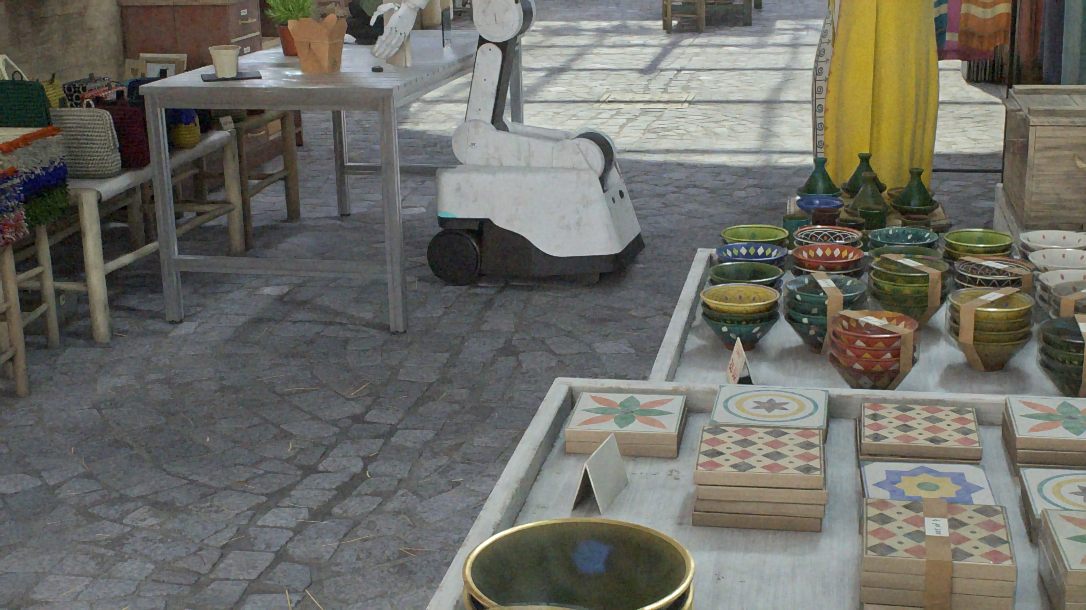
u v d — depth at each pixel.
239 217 5.366
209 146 5.084
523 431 3.643
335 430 3.674
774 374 1.558
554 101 8.741
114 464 3.495
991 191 6.112
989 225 5.539
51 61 6.103
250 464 3.479
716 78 9.519
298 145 7.512
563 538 0.928
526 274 4.790
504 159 4.906
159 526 3.155
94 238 4.328
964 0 5.721
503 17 4.777
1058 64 4.562
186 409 3.845
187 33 6.603
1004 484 1.172
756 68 9.918
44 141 4.083
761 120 7.919
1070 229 2.450
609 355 4.184
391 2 4.642
